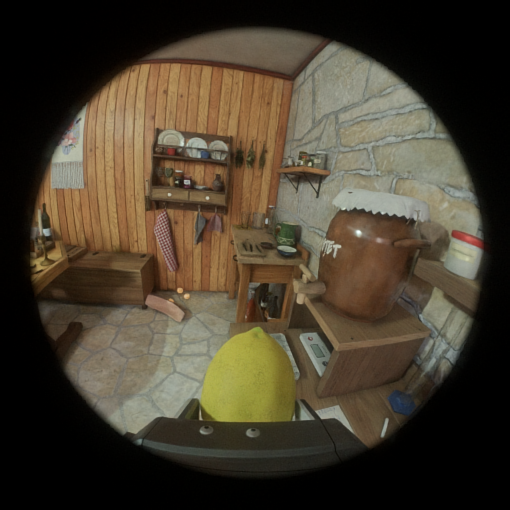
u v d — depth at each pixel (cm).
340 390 47.3
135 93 148.5
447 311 44.6
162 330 164.6
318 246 116.2
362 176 81.2
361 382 47.8
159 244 190.7
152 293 212.7
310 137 131.8
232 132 175.7
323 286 49.9
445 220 46.7
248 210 205.1
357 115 82.9
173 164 177.2
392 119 63.7
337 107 98.8
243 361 13.3
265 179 196.5
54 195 163.8
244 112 171.0
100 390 104.3
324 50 107.6
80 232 182.3
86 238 185.6
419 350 51.3
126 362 129.0
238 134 177.3
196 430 7.8
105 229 186.5
